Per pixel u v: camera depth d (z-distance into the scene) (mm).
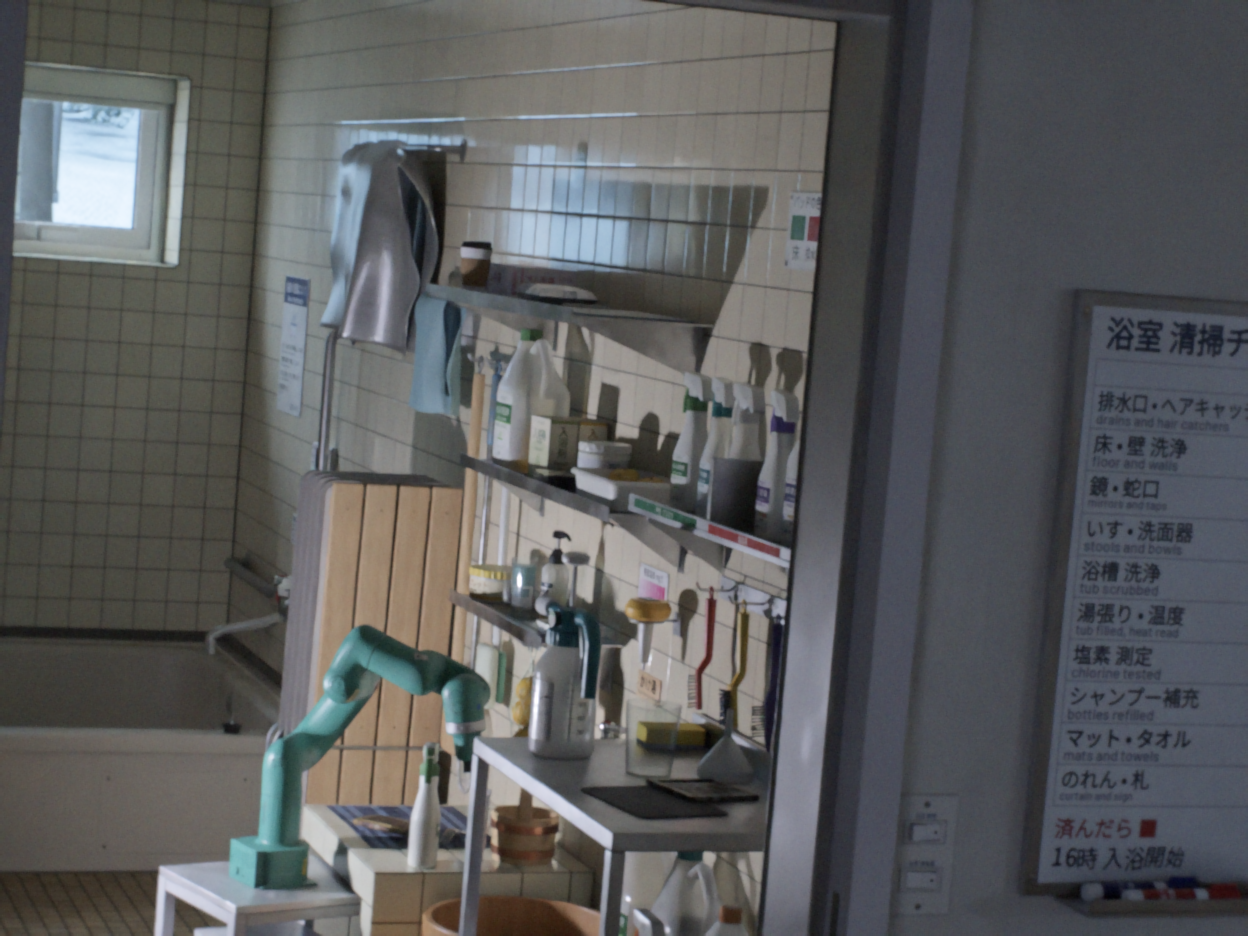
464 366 6408
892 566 2575
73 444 8464
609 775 4553
